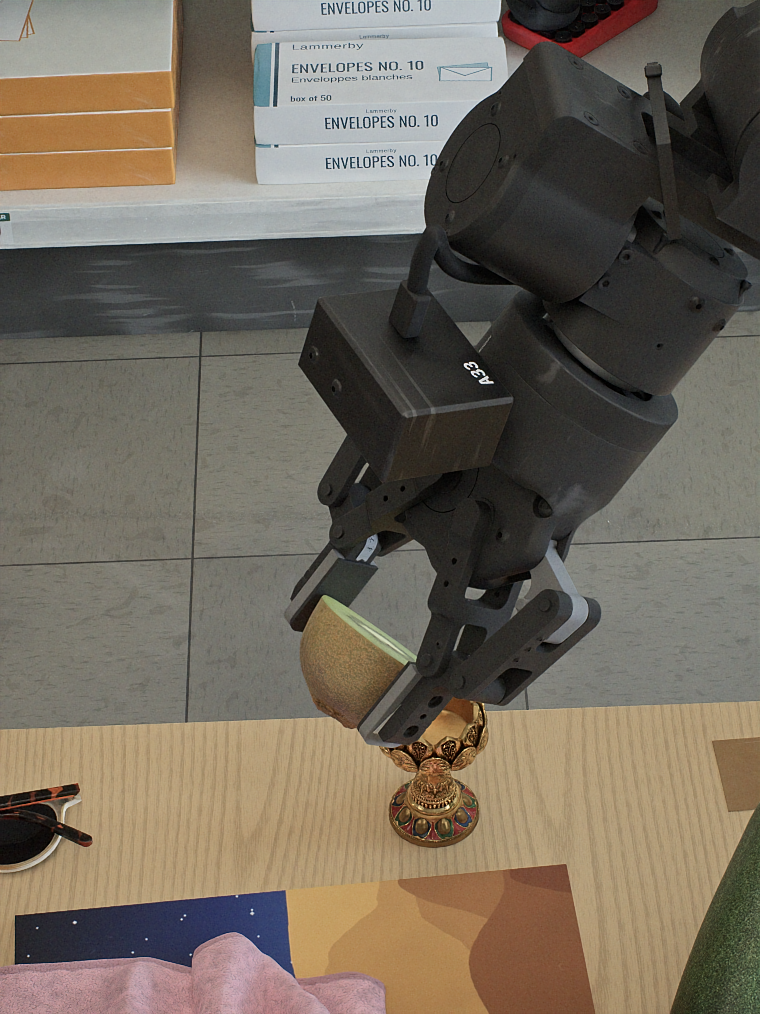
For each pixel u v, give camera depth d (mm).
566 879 1274
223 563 2496
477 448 911
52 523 2544
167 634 2428
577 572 2474
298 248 2686
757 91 879
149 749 1349
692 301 921
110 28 2583
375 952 1244
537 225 893
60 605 2460
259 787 1327
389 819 1308
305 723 1359
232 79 2749
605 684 2365
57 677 2391
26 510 2559
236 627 2432
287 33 2646
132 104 2549
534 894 1268
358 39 2652
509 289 2729
